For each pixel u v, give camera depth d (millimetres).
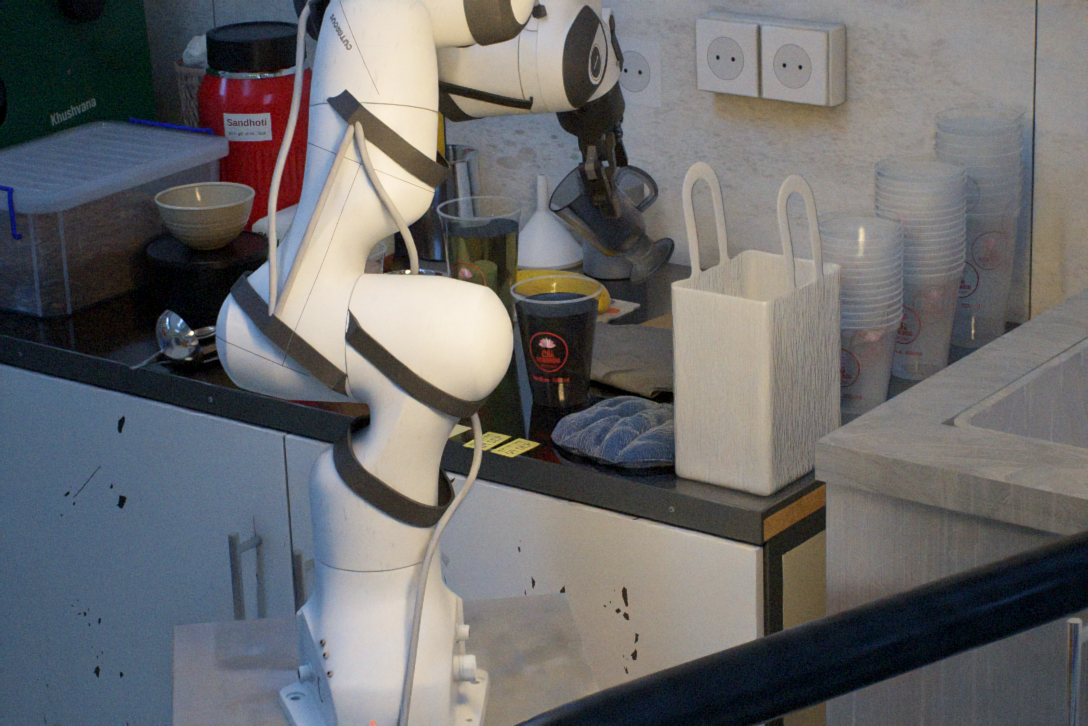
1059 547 1021
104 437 2986
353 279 2254
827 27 2979
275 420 2816
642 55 3176
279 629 2523
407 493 2274
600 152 2891
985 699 2295
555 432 2648
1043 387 2473
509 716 2330
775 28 3004
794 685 942
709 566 2508
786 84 3014
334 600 2300
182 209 3060
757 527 2465
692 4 3113
